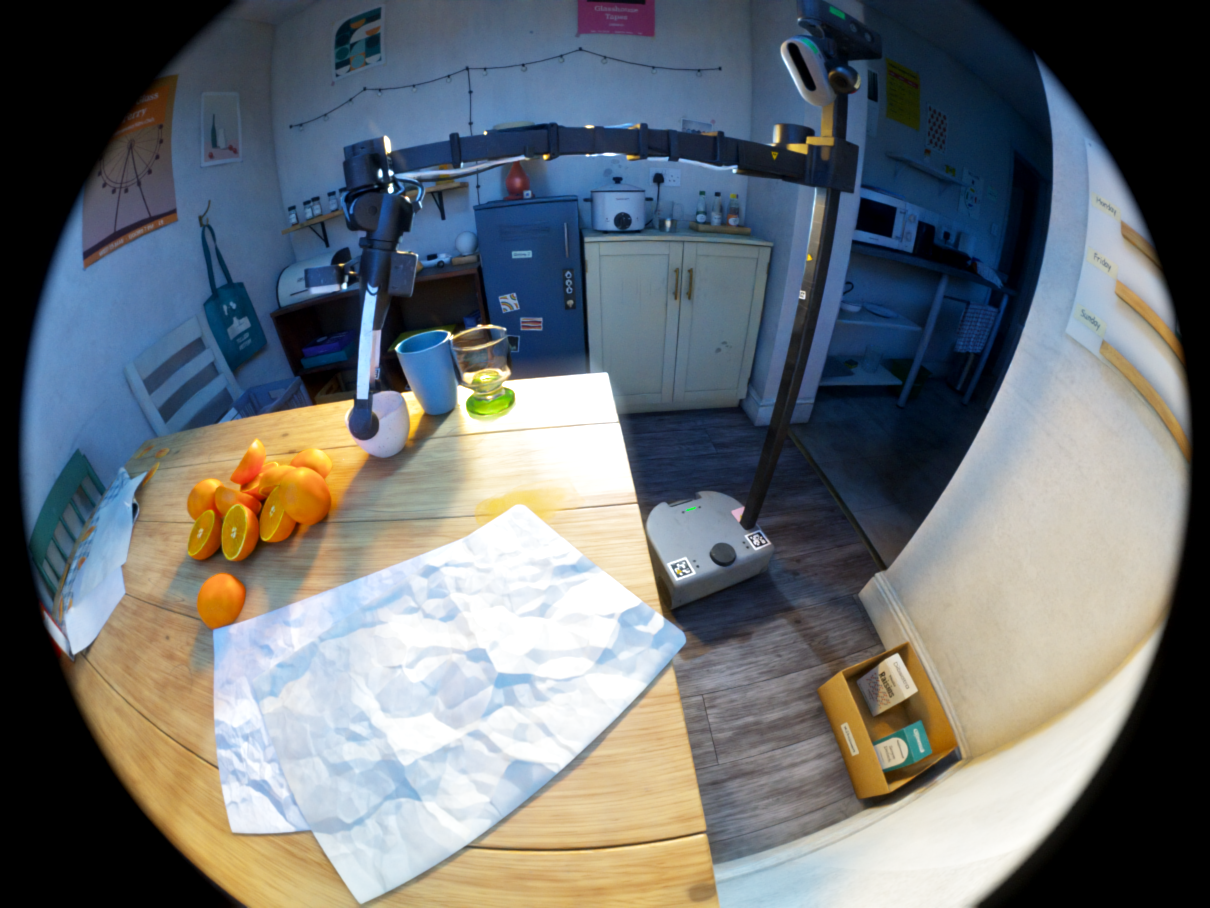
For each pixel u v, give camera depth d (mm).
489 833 167
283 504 338
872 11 739
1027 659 402
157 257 581
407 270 383
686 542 1069
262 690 216
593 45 1039
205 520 329
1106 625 211
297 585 314
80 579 202
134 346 563
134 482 402
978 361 1901
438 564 343
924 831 250
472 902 123
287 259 1353
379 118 1105
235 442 529
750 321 1576
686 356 1662
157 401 656
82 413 354
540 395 596
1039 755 186
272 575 319
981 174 1277
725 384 1781
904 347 2110
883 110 1161
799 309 696
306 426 556
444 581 329
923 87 1001
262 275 1194
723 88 1183
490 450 488
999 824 113
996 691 462
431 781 191
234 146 765
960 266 1425
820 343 1547
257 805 132
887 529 1240
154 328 644
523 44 1005
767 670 893
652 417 1864
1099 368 271
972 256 1589
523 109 1206
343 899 95
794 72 346
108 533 306
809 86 376
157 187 452
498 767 205
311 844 126
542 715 237
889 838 305
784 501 1393
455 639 284
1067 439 367
